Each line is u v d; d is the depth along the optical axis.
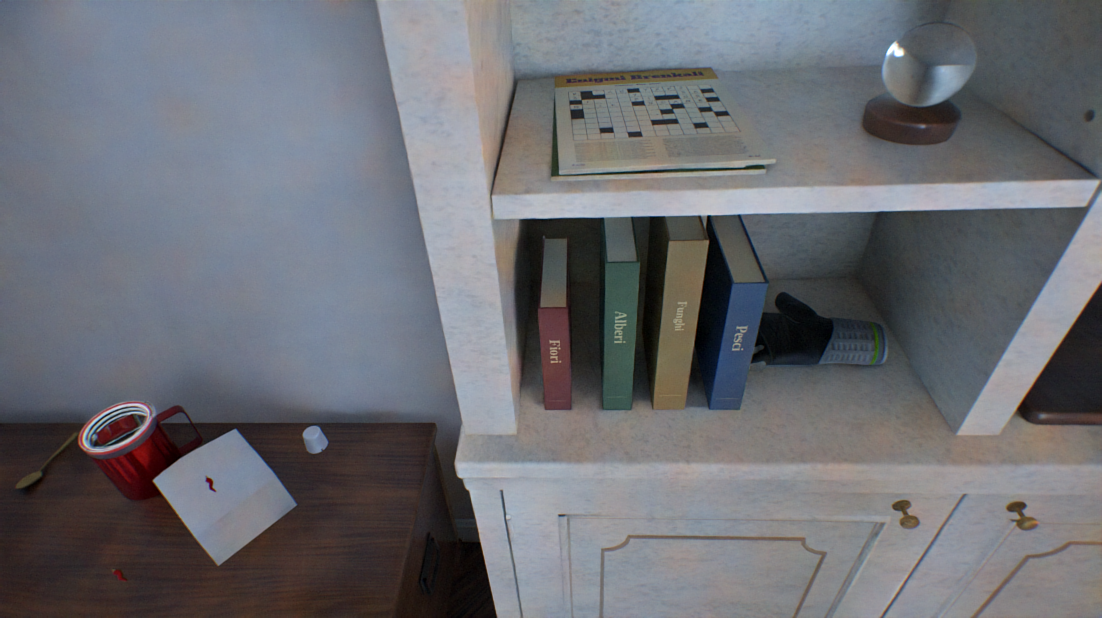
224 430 1.199
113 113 0.850
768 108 0.657
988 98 0.638
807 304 0.904
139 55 0.797
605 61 0.762
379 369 1.153
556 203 0.540
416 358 1.130
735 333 0.673
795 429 0.724
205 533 0.922
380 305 1.051
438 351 1.115
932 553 0.811
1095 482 0.690
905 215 0.803
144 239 0.985
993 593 0.869
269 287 1.037
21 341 1.150
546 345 0.698
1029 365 0.630
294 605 0.917
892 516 0.761
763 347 0.795
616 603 0.944
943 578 0.850
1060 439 0.693
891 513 0.757
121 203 0.944
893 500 0.740
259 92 0.821
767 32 0.732
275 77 0.807
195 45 0.785
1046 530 0.765
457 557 1.414
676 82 0.703
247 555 0.986
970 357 0.674
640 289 0.956
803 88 0.698
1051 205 0.516
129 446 1.007
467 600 1.401
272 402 1.229
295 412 1.245
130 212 0.953
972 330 0.670
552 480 0.736
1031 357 0.623
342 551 0.982
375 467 1.109
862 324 0.802
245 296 1.053
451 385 1.172
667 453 0.708
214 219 0.954
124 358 1.166
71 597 0.947
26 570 0.987
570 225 0.917
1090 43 0.511
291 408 1.238
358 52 0.781
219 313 1.081
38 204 0.952
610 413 0.760
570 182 0.549
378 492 1.066
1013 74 0.602
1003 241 0.619
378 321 1.075
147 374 1.192
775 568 0.855
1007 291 0.614
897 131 0.567
